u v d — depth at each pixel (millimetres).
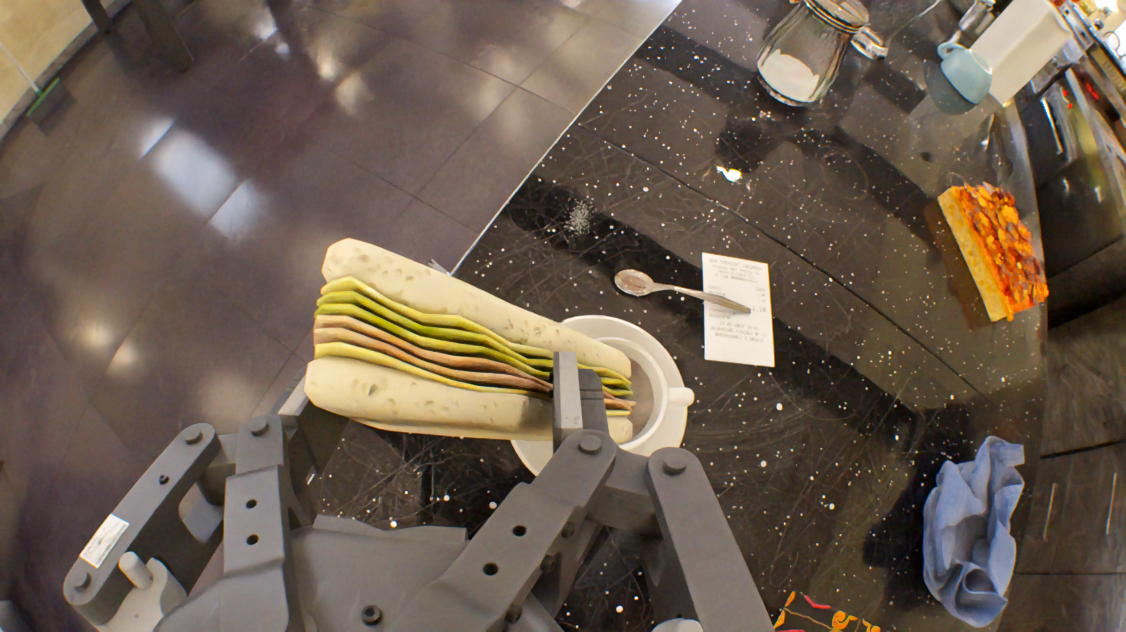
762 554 274
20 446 888
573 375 126
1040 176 1214
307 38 1575
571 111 1559
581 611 252
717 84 410
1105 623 436
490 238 324
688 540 78
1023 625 703
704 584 69
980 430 325
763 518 282
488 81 1567
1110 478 653
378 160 1404
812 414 310
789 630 256
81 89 1400
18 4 897
